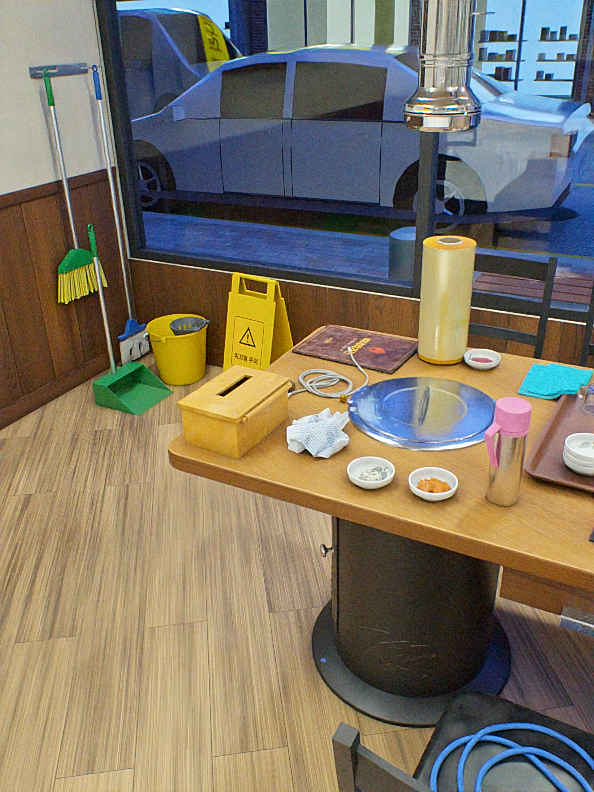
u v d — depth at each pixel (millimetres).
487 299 2419
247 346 3068
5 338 3031
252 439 1506
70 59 3037
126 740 1729
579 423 1564
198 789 1613
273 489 1406
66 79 3039
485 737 1182
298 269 3222
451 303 1767
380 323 3082
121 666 1932
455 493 1350
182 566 2286
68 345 3365
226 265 3358
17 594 2190
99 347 3555
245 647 1980
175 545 2379
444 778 1128
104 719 1784
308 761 1668
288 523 2469
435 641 1688
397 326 3050
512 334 2407
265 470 1437
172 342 3309
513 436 1235
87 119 3187
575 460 1369
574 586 1175
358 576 1682
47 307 3204
